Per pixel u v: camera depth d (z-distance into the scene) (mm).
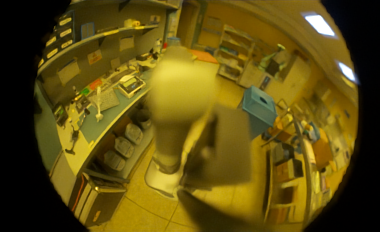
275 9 1007
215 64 1814
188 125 160
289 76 2092
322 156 349
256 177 1111
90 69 501
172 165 313
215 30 2596
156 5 705
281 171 885
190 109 128
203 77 127
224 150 166
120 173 719
